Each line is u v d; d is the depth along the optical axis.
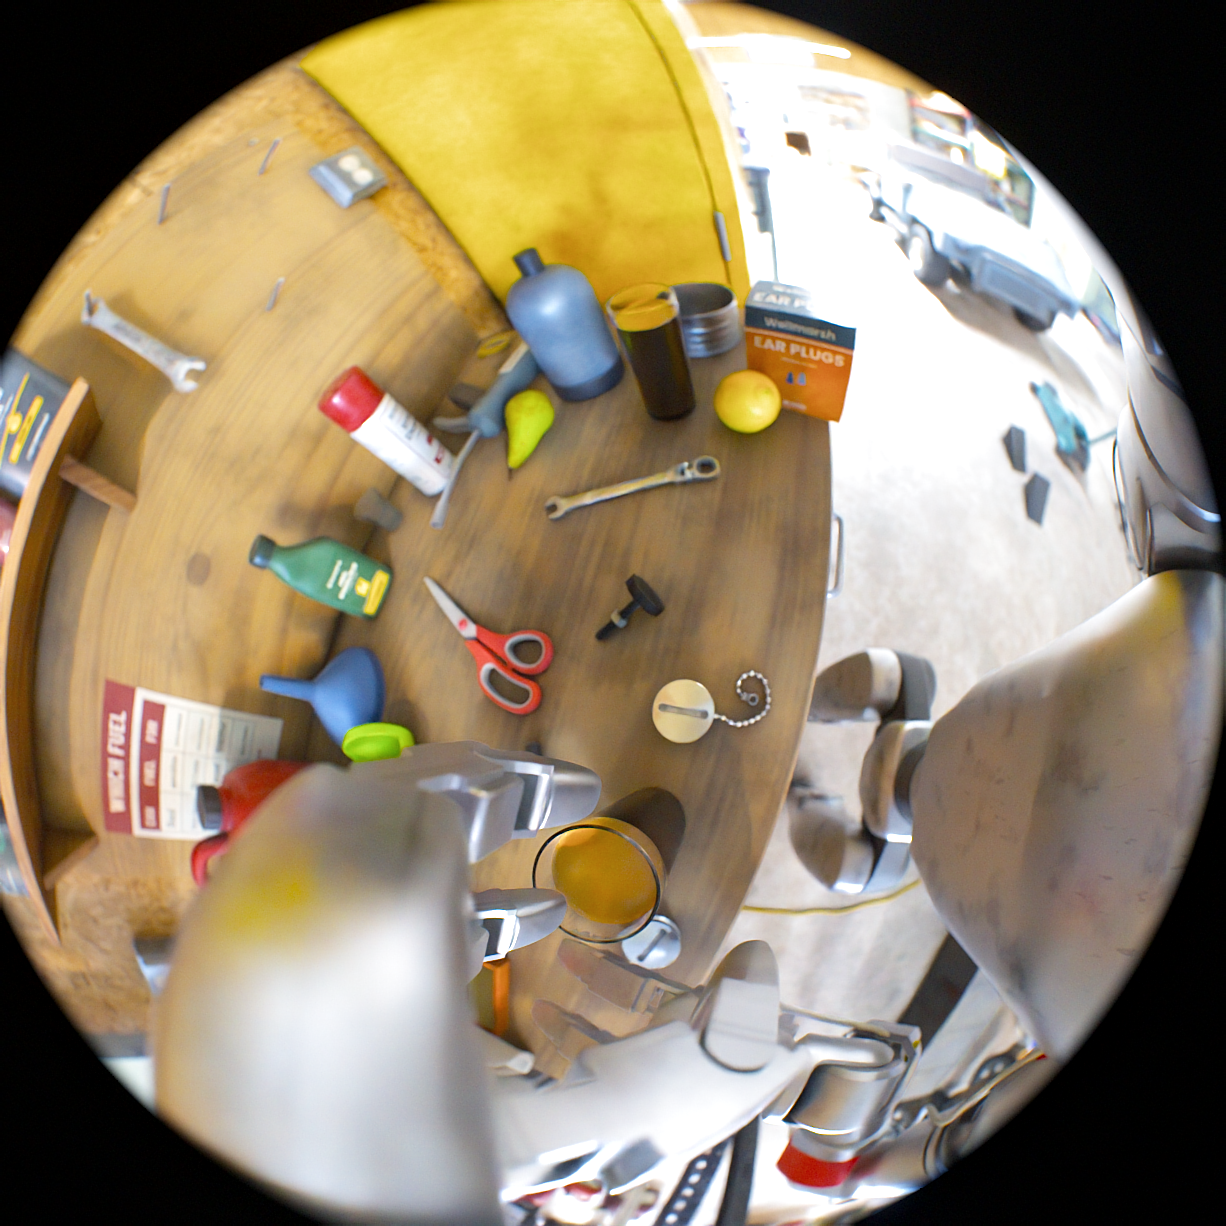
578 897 0.160
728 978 0.054
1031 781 0.076
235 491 0.288
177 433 0.194
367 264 0.301
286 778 0.303
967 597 0.816
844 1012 0.595
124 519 0.163
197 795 0.221
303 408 0.332
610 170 0.253
